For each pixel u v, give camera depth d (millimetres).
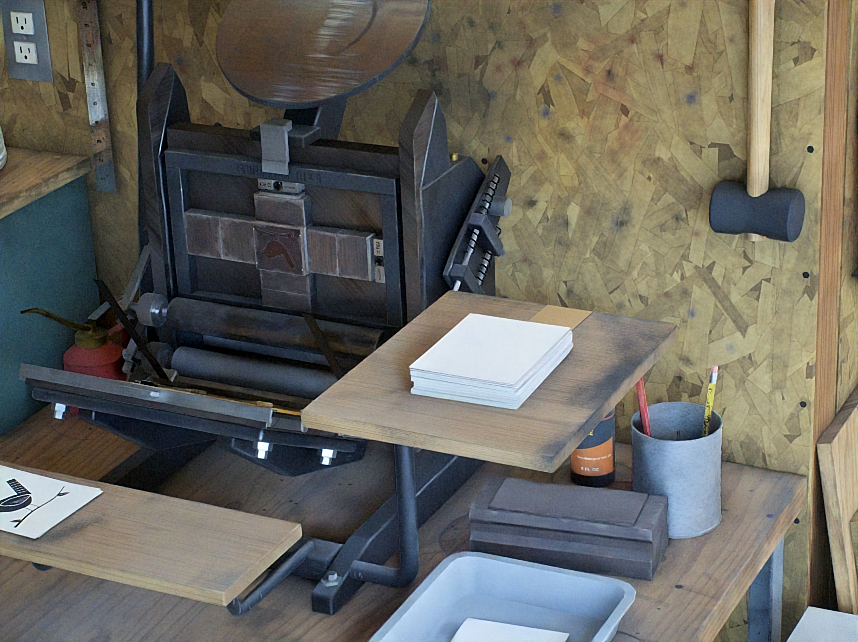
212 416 2044
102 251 2734
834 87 2236
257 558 1957
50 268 2648
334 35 2274
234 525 2019
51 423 2591
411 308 2235
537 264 2438
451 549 2252
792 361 2334
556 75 2334
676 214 2331
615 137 2329
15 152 2703
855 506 2451
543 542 2203
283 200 2267
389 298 2252
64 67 2647
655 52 2268
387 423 1900
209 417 2046
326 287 2305
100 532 2017
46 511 2058
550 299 2448
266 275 2316
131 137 2641
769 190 2232
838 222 2331
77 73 2642
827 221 2288
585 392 1943
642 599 2138
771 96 2226
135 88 2609
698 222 2322
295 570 2186
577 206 2384
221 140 2295
